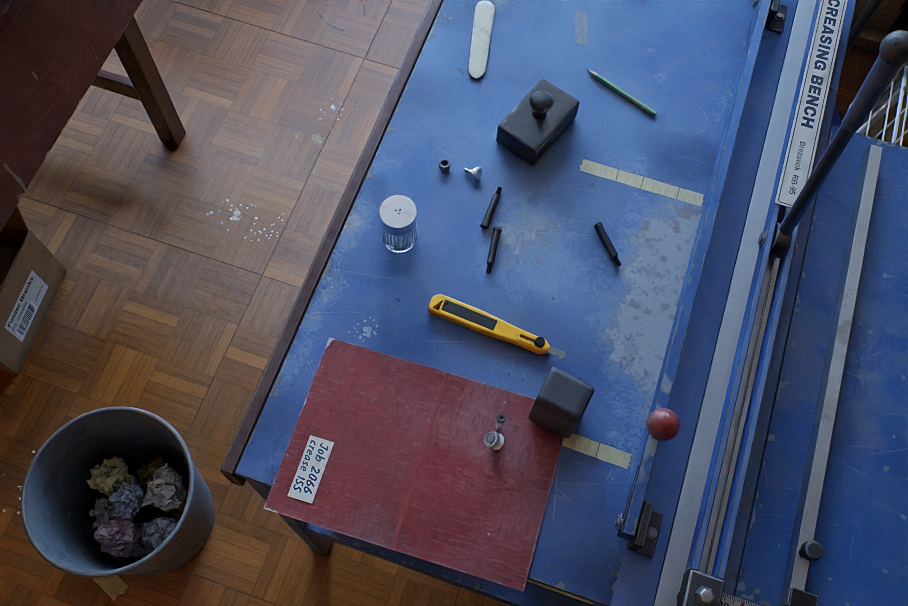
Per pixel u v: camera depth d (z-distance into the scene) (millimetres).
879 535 1020
